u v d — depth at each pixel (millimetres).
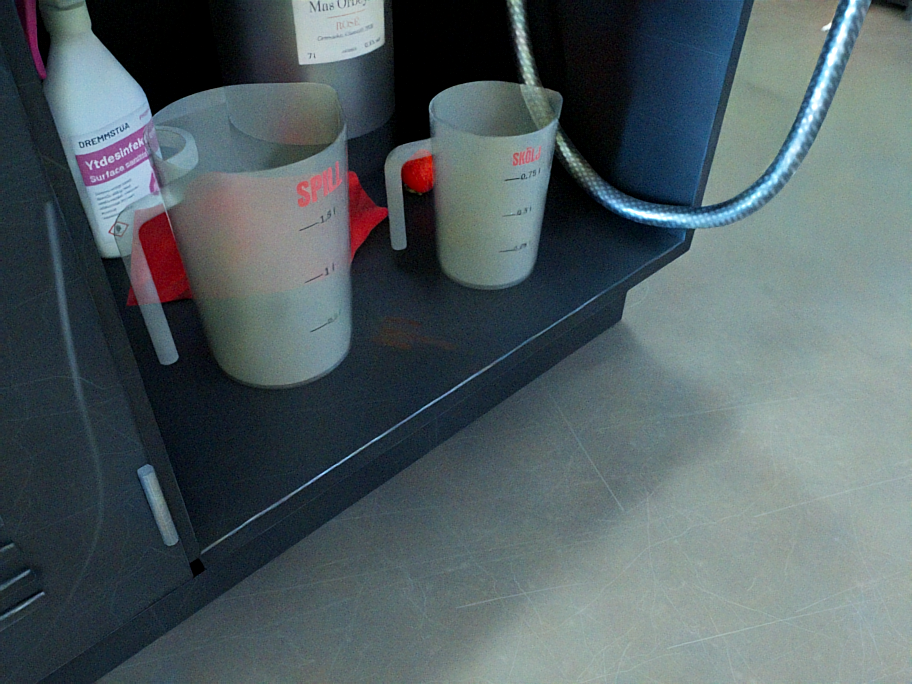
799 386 819
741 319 900
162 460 434
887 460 746
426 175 800
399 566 652
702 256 992
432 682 579
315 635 605
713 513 697
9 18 277
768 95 1356
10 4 275
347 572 647
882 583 647
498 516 691
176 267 714
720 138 1233
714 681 583
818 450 754
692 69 679
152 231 713
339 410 591
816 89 603
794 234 1033
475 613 621
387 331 659
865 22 1633
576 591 637
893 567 658
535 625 614
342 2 727
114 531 410
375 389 608
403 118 957
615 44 726
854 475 731
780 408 795
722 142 1223
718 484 721
